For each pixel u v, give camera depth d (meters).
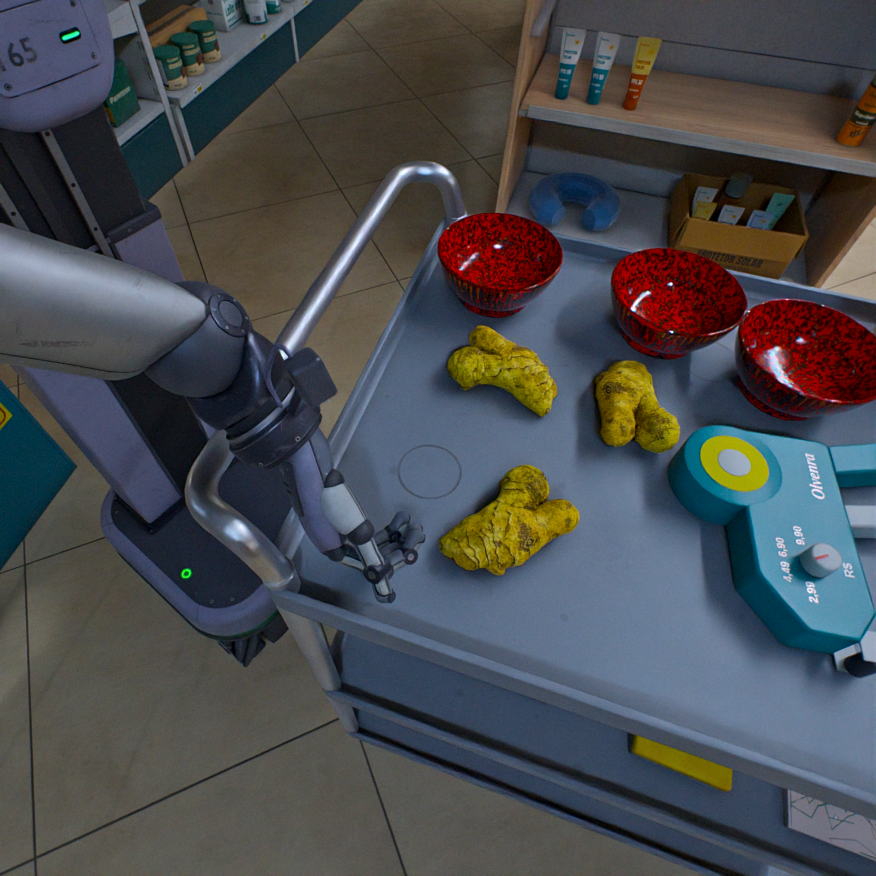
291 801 1.071
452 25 3.256
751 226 1.535
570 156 1.805
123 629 1.252
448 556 0.444
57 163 0.641
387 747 0.975
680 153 1.693
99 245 0.731
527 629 0.420
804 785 0.357
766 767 0.353
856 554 0.420
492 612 0.427
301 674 1.203
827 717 0.388
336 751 1.121
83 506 1.427
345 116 2.615
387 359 0.575
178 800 1.070
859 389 0.519
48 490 1.413
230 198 2.219
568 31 1.323
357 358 1.733
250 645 1.149
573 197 1.745
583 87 1.471
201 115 2.339
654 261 0.601
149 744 1.123
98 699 1.169
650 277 0.610
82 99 0.465
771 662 0.409
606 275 0.657
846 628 0.388
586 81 1.492
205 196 2.225
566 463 0.506
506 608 0.429
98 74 0.466
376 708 0.689
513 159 1.595
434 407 0.541
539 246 0.620
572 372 0.569
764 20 1.399
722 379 0.567
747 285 0.635
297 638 0.514
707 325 0.582
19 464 1.307
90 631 1.249
